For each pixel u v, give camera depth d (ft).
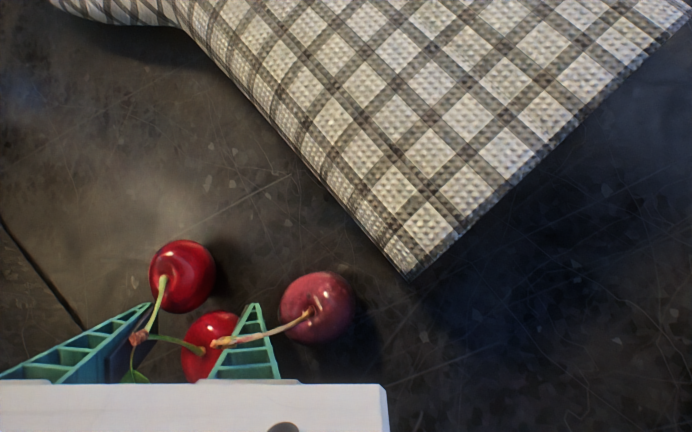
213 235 0.612
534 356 0.462
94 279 0.663
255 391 0.290
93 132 0.721
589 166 0.480
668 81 0.472
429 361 0.493
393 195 0.395
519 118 0.370
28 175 0.750
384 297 0.523
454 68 0.395
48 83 0.778
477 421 0.467
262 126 0.621
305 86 0.444
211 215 0.620
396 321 0.513
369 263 0.536
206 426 0.260
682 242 0.440
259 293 0.574
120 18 0.654
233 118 0.639
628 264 0.451
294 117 0.455
